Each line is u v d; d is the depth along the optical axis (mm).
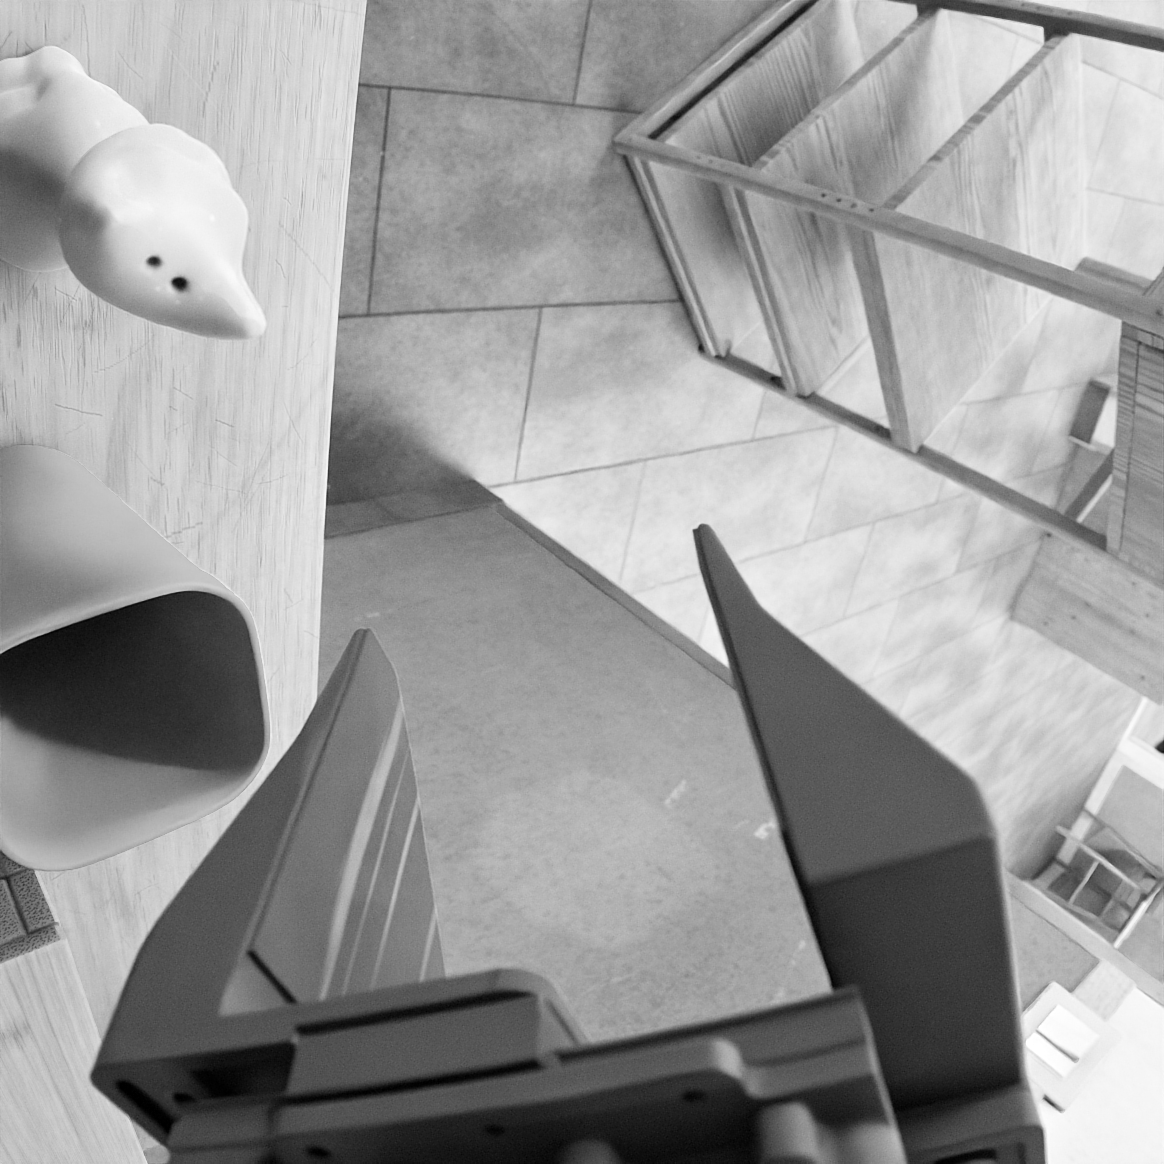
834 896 100
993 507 3005
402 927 157
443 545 1413
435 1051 99
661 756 1078
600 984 799
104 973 357
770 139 1567
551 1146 93
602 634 1275
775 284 1441
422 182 1292
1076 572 3351
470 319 1448
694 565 2103
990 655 3643
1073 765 5701
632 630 1295
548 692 1148
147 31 224
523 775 1015
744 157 1550
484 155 1331
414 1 1160
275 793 144
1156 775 6227
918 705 3377
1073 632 3397
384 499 1493
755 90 1496
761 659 131
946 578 3014
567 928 847
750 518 2155
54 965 215
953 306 1362
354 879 147
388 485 1496
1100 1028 804
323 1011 106
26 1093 227
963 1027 112
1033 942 902
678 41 1439
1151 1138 711
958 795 101
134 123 184
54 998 219
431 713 1079
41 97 190
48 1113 235
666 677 1213
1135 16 2263
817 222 1437
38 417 252
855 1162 87
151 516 288
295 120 259
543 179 1411
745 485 2086
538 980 103
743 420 1977
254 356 286
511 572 1377
